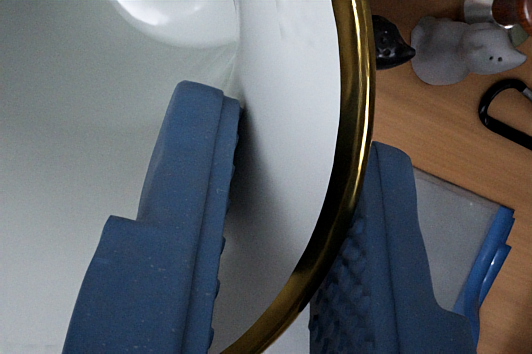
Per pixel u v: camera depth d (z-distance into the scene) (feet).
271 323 0.426
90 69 0.778
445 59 1.626
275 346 1.873
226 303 0.445
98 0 0.873
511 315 1.945
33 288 0.532
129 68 0.815
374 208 0.398
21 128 0.654
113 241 0.313
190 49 0.895
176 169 0.364
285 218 0.412
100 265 0.300
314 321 0.415
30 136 0.652
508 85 1.801
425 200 1.858
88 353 0.266
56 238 0.561
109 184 0.601
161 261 0.313
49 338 0.510
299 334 1.876
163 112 0.707
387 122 1.812
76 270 0.533
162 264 0.312
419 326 0.337
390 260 0.369
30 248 0.556
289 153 0.404
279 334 0.430
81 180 0.614
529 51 1.827
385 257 0.370
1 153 0.622
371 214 0.393
